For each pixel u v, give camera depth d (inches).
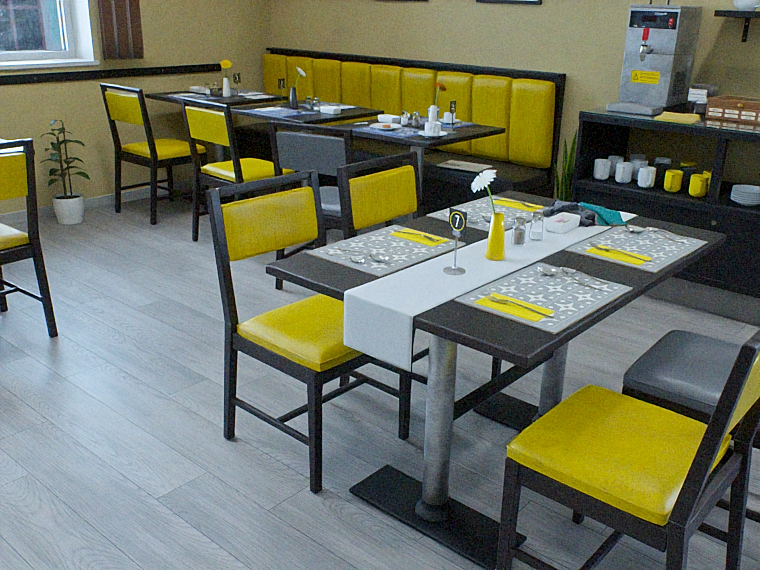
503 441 102.54
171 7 210.70
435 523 85.03
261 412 94.96
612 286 74.64
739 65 152.97
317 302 99.32
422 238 87.64
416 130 157.79
